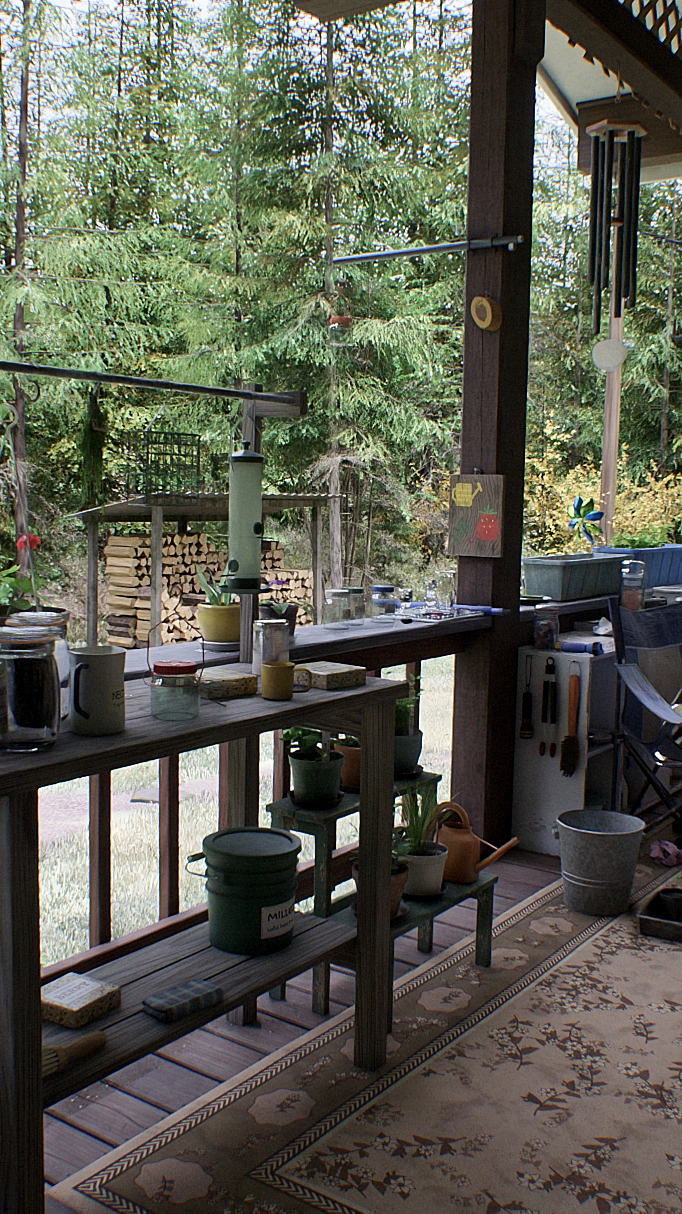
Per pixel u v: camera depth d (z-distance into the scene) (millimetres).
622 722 3664
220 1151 2007
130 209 22767
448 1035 2464
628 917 3185
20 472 18443
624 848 3152
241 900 2176
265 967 2144
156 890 5806
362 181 18241
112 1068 1771
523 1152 2020
